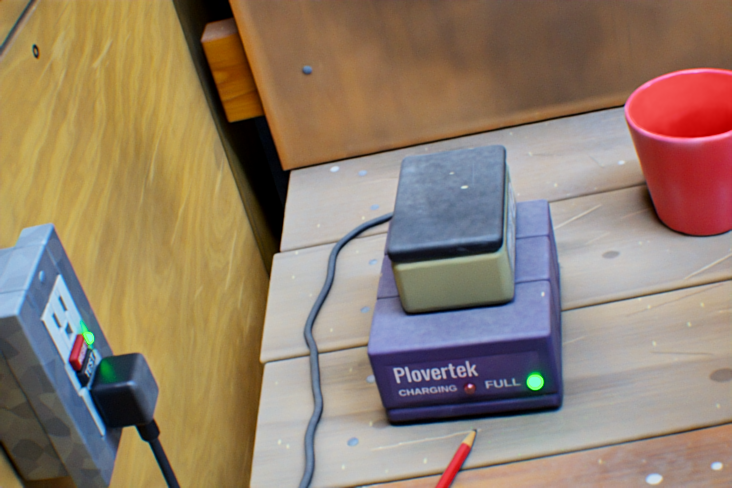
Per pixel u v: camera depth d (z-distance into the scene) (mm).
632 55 1003
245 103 1054
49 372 506
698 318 785
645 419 721
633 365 764
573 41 996
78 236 694
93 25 783
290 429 795
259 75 1023
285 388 832
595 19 983
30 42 669
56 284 531
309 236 985
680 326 783
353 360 839
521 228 801
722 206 830
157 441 575
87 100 749
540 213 810
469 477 719
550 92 1026
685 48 997
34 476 552
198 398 868
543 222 800
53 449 541
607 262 859
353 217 993
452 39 998
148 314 794
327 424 790
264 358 865
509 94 1028
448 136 1056
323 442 777
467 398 747
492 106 1036
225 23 1036
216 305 963
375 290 901
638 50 1000
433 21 989
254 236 1142
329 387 821
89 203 722
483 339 717
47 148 670
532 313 724
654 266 842
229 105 1055
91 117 751
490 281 725
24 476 553
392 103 1037
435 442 752
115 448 565
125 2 862
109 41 811
